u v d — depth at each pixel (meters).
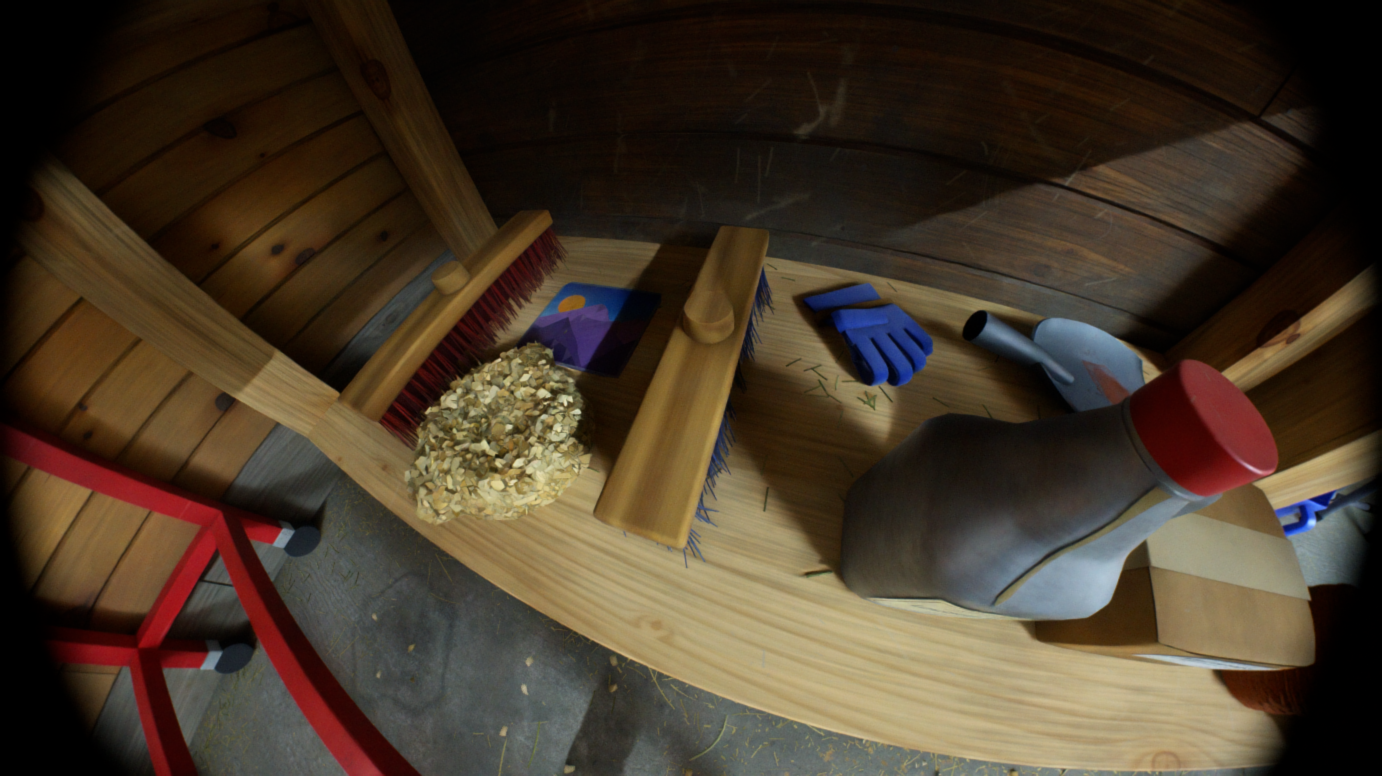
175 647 0.228
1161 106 0.158
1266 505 0.107
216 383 0.251
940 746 0.155
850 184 0.375
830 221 0.426
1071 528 0.088
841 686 0.191
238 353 0.272
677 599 0.240
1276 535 0.094
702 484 0.216
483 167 0.530
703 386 0.247
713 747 0.307
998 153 0.275
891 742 0.163
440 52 0.360
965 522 0.123
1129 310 0.316
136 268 0.156
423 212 0.620
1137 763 0.105
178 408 0.278
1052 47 0.180
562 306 0.465
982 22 0.195
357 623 0.396
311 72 0.328
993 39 0.200
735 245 0.359
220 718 0.265
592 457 0.321
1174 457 0.058
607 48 0.325
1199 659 0.095
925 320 0.392
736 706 0.333
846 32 0.247
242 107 0.265
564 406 0.308
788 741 0.303
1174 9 0.102
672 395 0.245
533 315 0.463
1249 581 0.088
